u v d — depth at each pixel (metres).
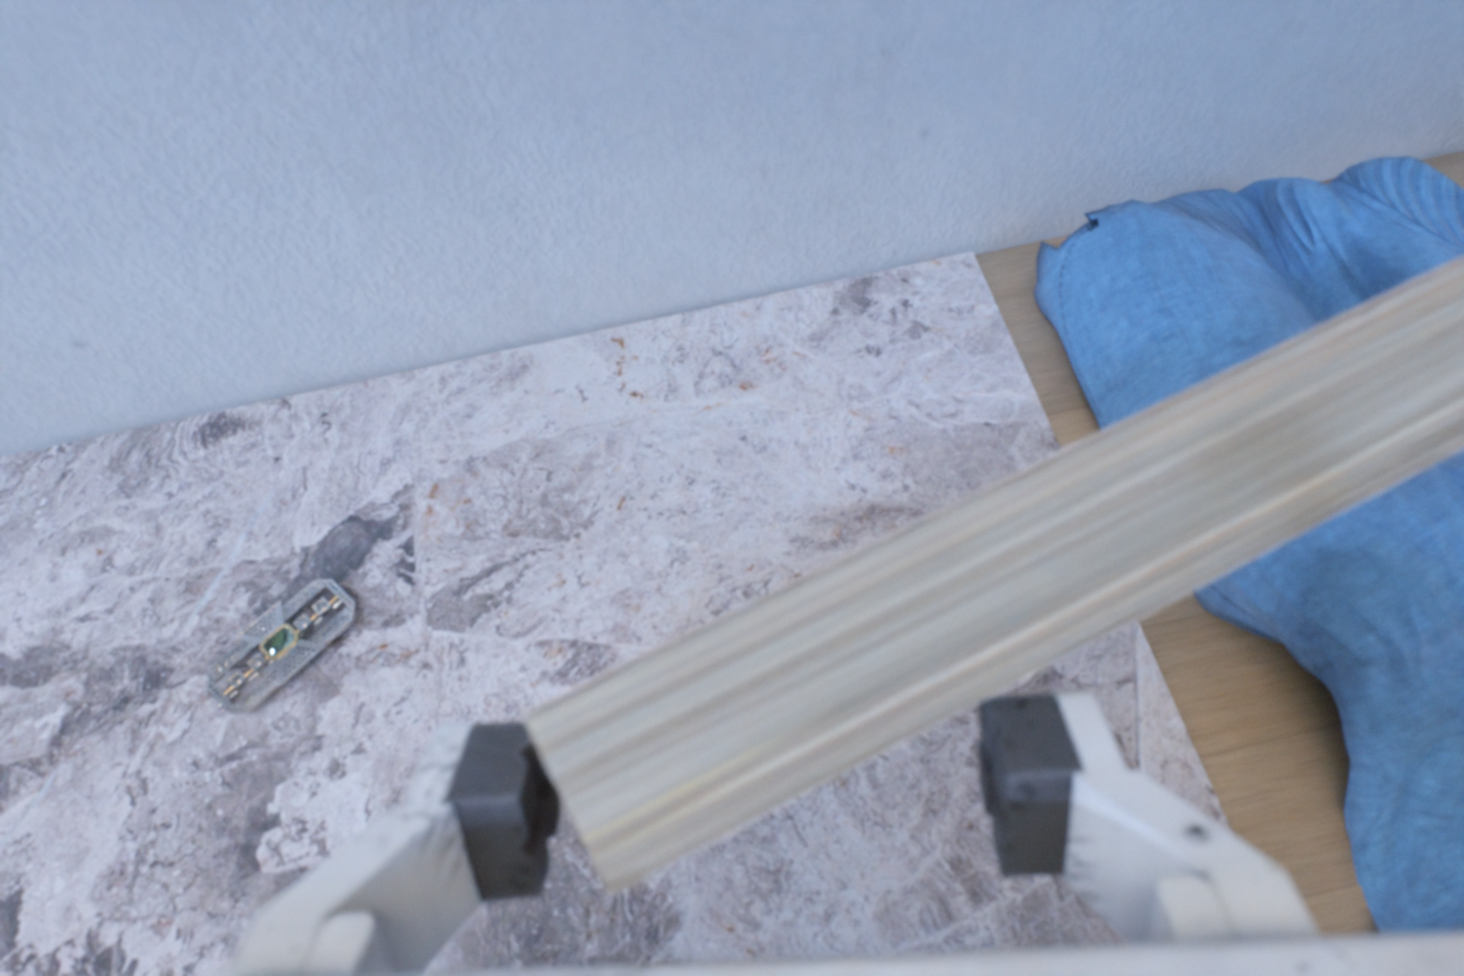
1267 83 0.376
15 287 0.340
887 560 0.126
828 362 0.391
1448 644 0.260
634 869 0.116
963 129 0.365
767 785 0.119
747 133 0.348
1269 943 0.095
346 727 0.331
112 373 0.380
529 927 0.296
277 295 0.365
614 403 0.390
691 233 0.380
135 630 0.356
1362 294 0.357
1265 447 0.134
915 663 0.123
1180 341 0.343
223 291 0.359
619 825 0.117
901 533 0.129
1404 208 0.346
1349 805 0.289
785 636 0.123
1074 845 0.131
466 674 0.338
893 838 0.300
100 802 0.325
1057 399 0.375
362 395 0.401
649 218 0.370
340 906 0.117
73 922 0.307
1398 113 0.402
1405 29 0.368
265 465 0.388
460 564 0.359
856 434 0.374
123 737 0.336
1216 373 0.335
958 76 0.346
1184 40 0.353
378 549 0.365
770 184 0.368
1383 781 0.280
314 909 0.116
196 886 0.309
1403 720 0.272
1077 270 0.375
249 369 0.392
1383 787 0.281
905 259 0.414
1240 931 0.104
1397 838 0.282
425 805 0.130
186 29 0.283
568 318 0.403
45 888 0.313
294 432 0.395
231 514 0.378
